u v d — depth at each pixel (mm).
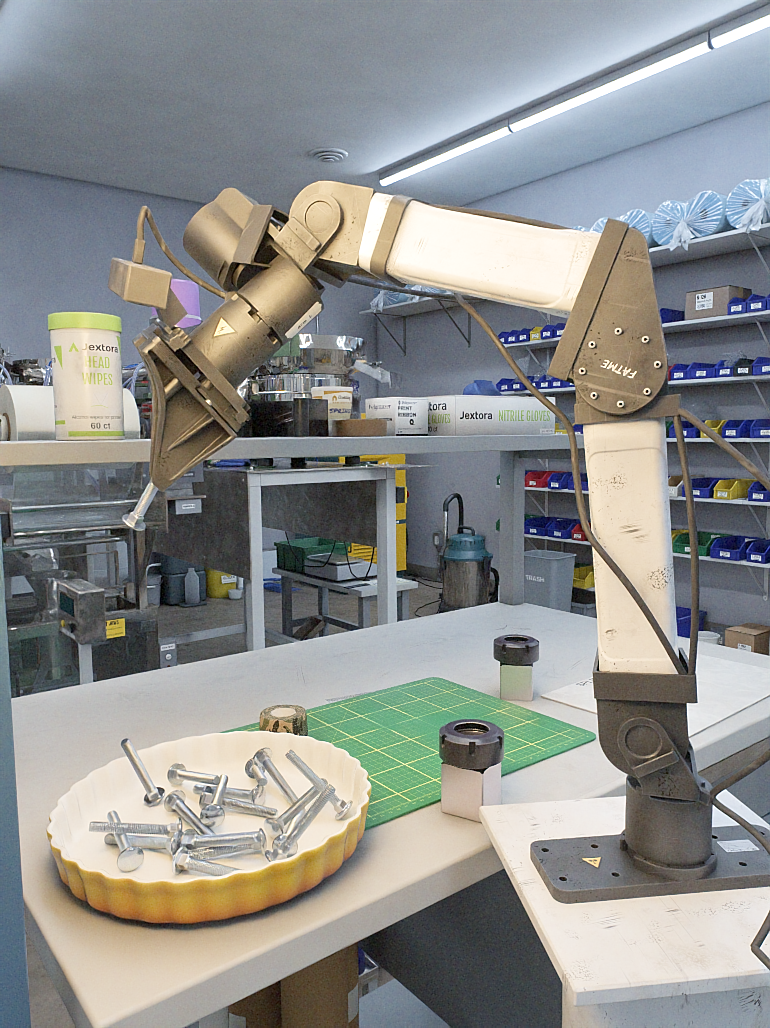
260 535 2959
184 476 2831
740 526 4582
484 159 5150
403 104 4275
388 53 3699
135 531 2695
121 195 5678
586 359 540
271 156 5055
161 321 621
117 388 960
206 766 827
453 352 6392
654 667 559
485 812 692
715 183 4555
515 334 5444
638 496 558
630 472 557
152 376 643
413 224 586
